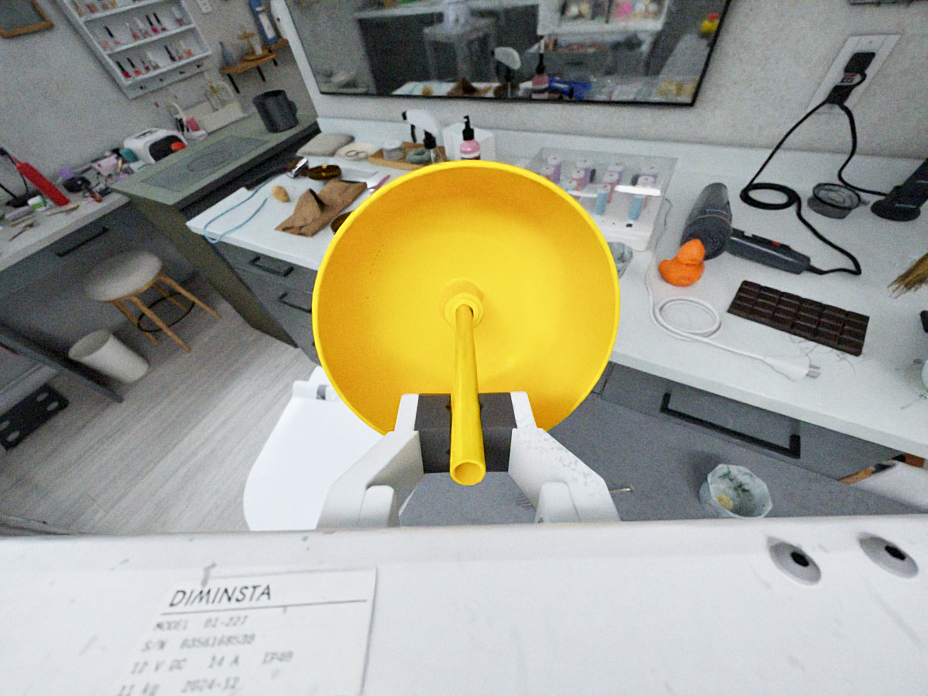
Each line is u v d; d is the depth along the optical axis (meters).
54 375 1.973
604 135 0.894
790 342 0.530
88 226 1.477
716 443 0.517
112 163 1.687
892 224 0.655
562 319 0.182
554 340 0.187
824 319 0.533
